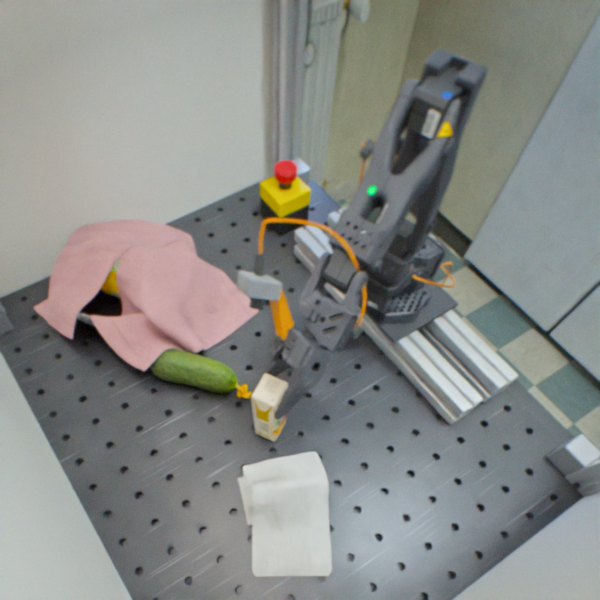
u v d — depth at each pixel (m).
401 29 1.367
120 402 0.515
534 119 1.230
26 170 0.467
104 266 0.480
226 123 0.551
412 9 1.333
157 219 0.608
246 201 0.640
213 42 0.468
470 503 0.472
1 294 0.568
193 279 0.512
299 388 0.369
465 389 0.478
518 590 0.336
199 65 0.479
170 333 0.482
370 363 0.538
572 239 1.302
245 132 0.576
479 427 0.506
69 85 0.427
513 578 0.371
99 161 0.501
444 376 0.492
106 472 0.483
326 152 1.531
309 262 0.577
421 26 1.358
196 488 0.476
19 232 0.516
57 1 0.375
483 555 0.452
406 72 1.488
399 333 0.497
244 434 0.501
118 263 0.475
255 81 0.528
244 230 0.618
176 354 0.483
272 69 0.525
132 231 0.511
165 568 0.445
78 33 0.400
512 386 0.530
